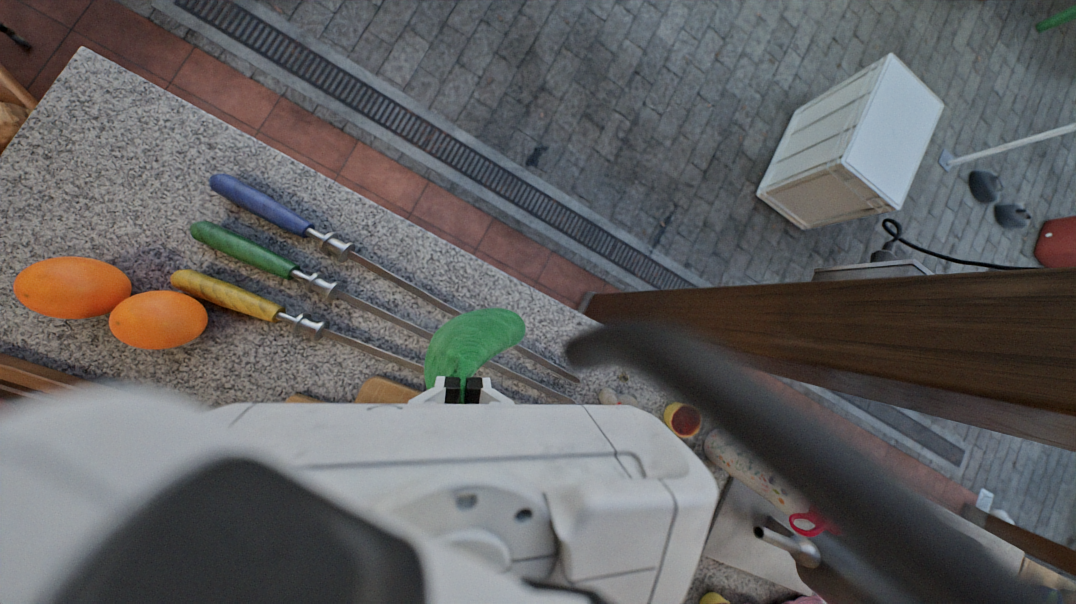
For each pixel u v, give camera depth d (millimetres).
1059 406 244
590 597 53
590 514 87
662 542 97
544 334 541
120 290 385
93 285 362
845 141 1337
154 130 419
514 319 348
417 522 83
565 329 550
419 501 81
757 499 633
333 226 468
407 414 130
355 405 131
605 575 94
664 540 97
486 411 141
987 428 345
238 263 442
